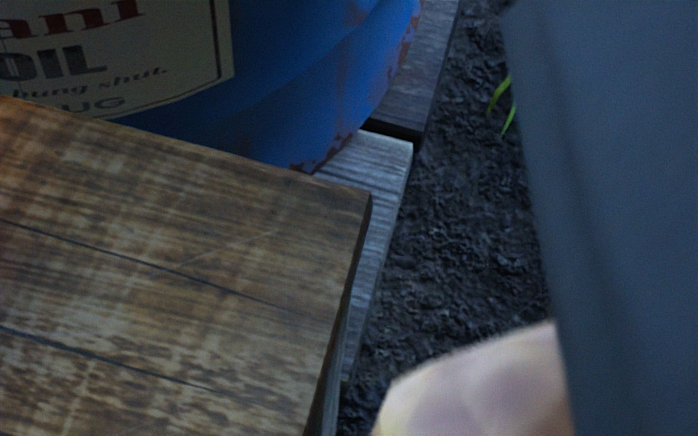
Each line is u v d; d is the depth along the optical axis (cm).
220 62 71.3
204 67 71.0
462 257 118.2
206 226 56.1
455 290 117.6
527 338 5.5
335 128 89.4
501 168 119.9
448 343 116.7
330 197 56.4
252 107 77.9
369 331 116.8
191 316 55.3
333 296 55.6
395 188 92.2
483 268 118.1
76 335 55.1
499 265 118.2
